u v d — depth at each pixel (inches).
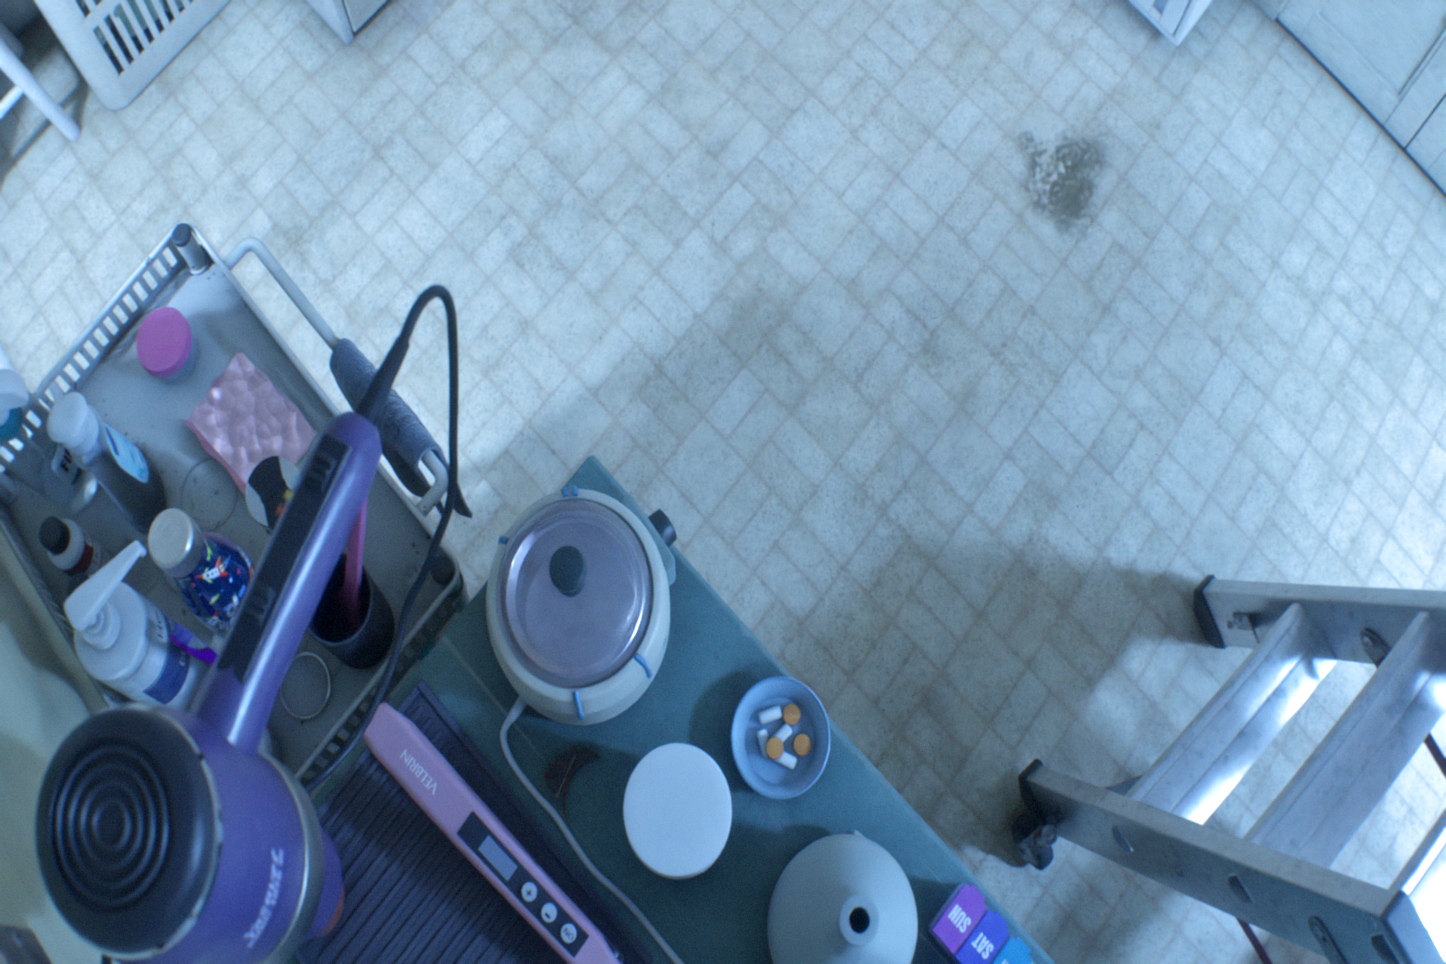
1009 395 77.26
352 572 37.79
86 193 78.99
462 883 36.36
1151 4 83.36
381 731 34.71
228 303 44.61
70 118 79.19
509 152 80.86
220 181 79.54
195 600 36.02
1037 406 77.13
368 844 36.54
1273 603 64.62
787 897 33.25
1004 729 71.11
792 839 37.42
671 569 37.40
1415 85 79.85
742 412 76.16
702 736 38.24
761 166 81.28
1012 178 81.91
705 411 76.08
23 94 81.31
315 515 21.40
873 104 83.10
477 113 81.66
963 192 81.40
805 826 37.55
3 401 35.61
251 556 41.83
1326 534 75.46
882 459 75.66
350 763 37.45
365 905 35.99
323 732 40.19
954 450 76.03
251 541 41.99
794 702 38.39
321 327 42.68
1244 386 78.25
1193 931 67.91
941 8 85.80
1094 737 71.14
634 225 79.61
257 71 82.20
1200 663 72.67
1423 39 77.14
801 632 72.33
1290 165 83.61
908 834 37.59
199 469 42.67
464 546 72.96
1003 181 81.81
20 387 36.16
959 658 72.25
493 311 77.45
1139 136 83.50
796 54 84.03
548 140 81.23
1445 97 78.17
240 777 19.20
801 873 33.37
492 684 38.41
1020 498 75.30
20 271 77.08
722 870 37.06
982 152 82.40
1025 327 78.70
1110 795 59.84
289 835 20.80
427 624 41.45
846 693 71.39
